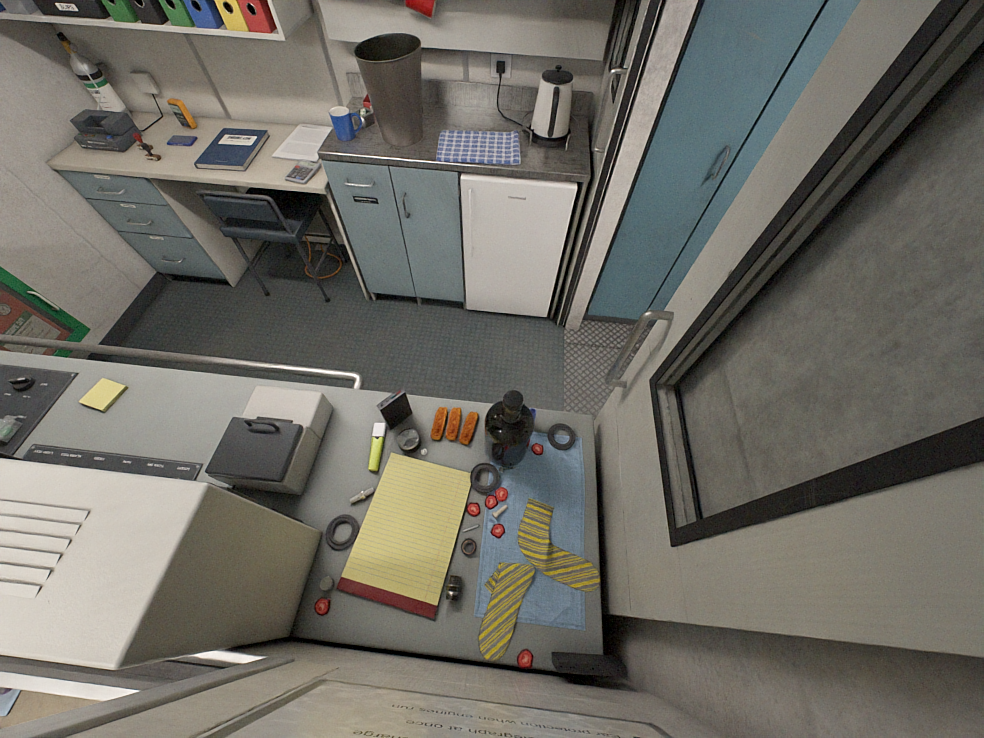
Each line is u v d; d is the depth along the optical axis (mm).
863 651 315
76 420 958
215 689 393
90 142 1680
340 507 865
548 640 745
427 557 809
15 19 1375
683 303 608
